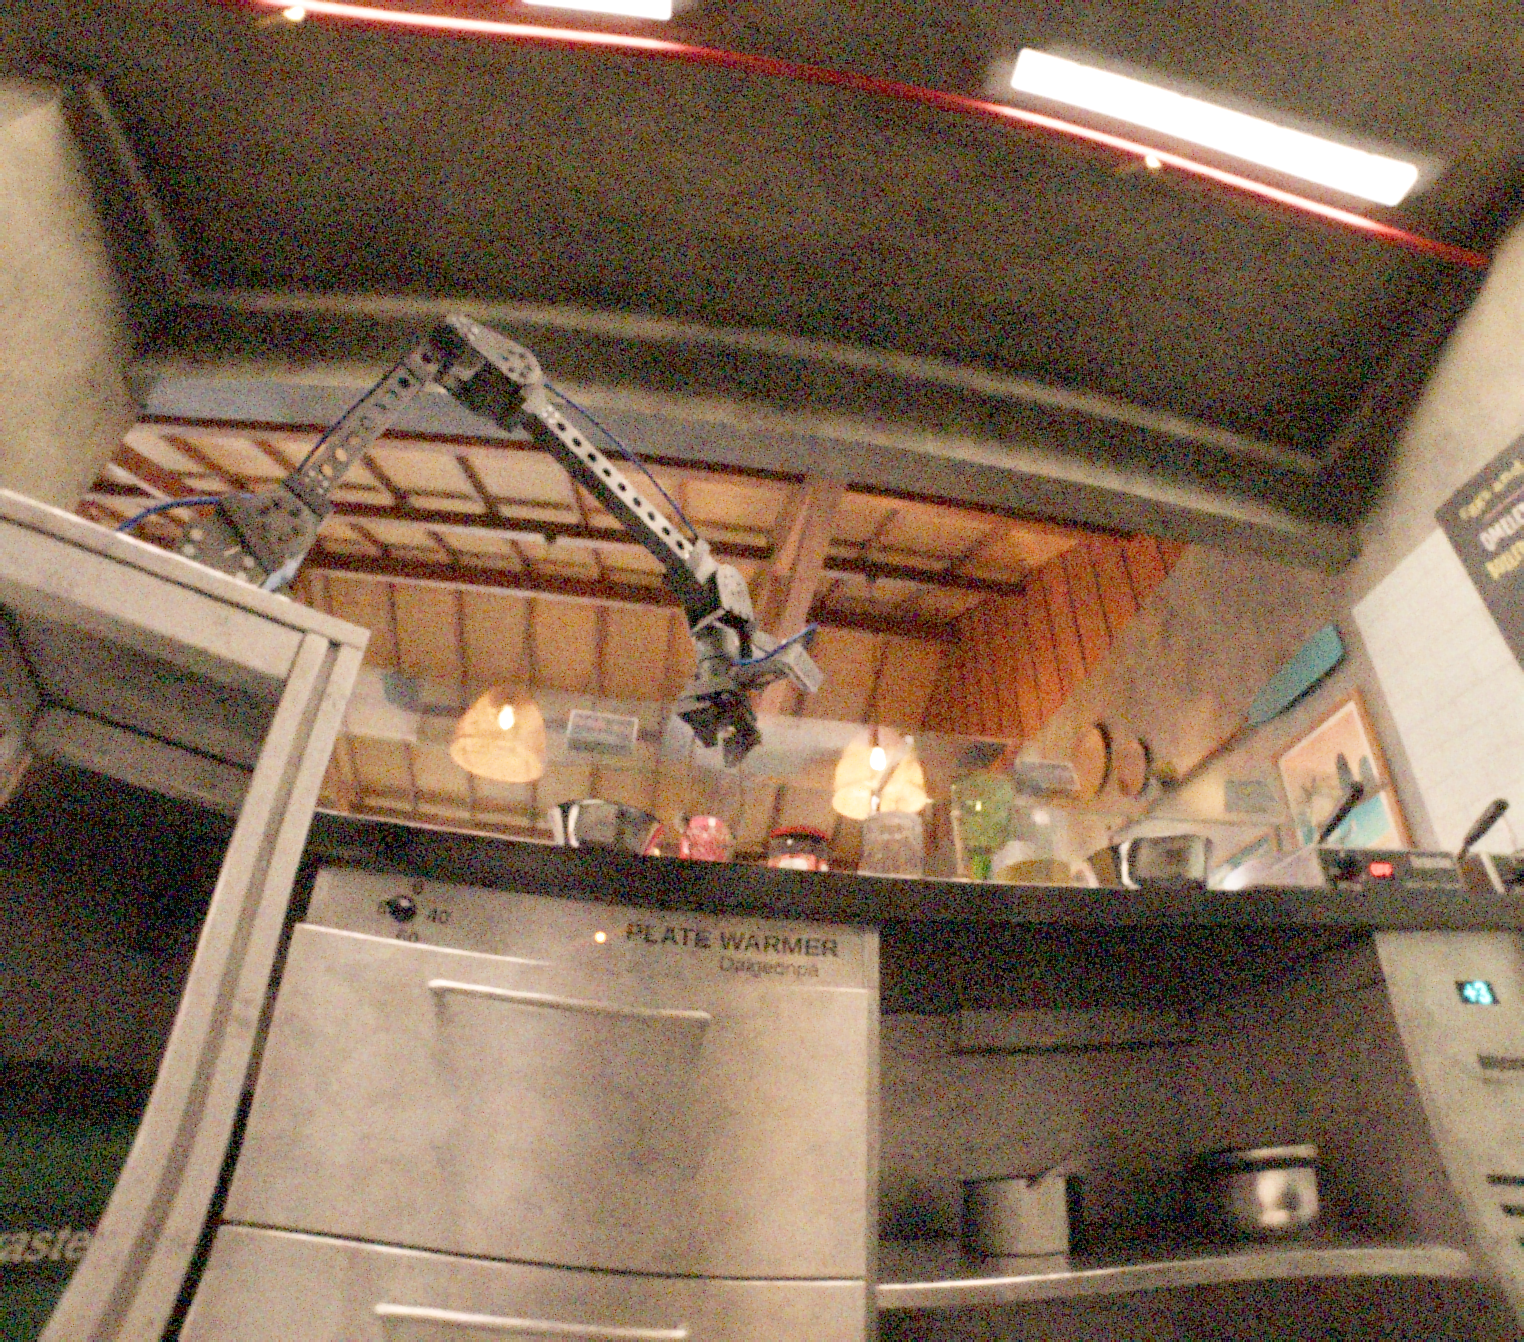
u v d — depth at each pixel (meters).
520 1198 0.639
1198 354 2.436
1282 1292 0.968
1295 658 2.643
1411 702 2.133
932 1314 1.062
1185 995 1.255
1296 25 1.616
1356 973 0.959
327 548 6.425
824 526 3.338
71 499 1.854
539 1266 0.614
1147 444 2.440
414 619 6.824
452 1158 0.648
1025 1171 1.202
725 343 2.352
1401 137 1.790
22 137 1.596
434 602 6.744
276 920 0.397
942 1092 1.263
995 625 5.946
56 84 1.702
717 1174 0.679
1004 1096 1.270
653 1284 0.617
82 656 0.519
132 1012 1.101
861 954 0.848
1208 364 2.464
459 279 2.342
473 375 0.924
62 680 0.552
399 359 2.129
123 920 1.077
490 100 1.867
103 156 1.791
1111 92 1.730
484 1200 0.633
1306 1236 0.844
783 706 7.417
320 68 1.776
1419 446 2.156
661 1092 0.713
